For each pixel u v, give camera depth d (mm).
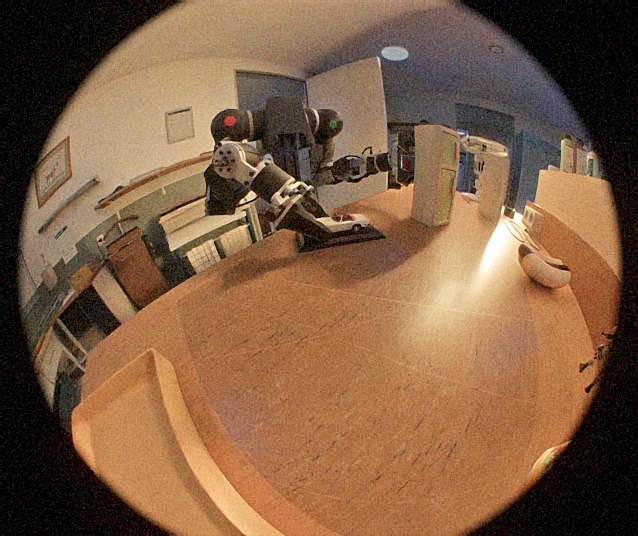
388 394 89
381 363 109
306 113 356
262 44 564
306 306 164
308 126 372
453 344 107
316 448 64
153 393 76
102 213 554
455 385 79
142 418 52
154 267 1006
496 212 307
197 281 218
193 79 579
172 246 910
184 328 144
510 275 154
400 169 346
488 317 116
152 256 987
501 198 277
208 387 95
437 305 144
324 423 78
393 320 139
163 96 495
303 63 1054
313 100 1490
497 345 89
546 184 176
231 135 296
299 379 105
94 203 453
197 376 103
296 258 239
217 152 183
